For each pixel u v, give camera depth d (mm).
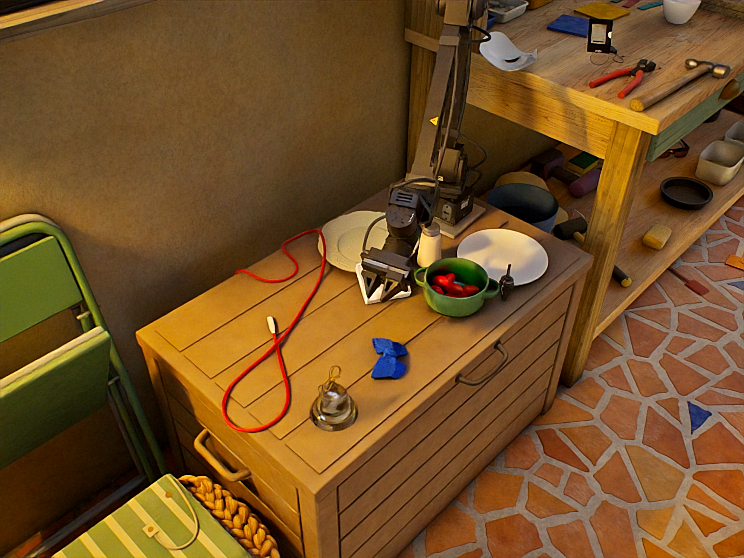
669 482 1886
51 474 1705
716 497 1855
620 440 1989
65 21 1038
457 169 1665
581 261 1695
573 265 1684
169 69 1432
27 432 1409
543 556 1726
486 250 1708
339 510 1338
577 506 1831
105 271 1546
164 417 1674
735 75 1750
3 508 1645
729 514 1816
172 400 1572
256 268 1664
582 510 1823
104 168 1428
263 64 1601
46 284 1375
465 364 1442
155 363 1527
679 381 2154
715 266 2571
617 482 1885
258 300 1576
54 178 1359
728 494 1861
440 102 1422
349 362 1439
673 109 1549
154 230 1593
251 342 1479
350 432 1307
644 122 1536
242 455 1411
